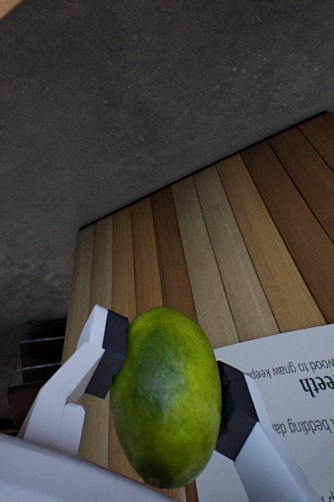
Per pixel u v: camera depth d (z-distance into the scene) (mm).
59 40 1052
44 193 1618
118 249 1600
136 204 1722
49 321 2883
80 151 1428
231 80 1235
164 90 1233
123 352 107
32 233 1870
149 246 1496
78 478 70
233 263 1217
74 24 1020
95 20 1017
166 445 98
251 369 1010
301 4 1063
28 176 1512
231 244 1265
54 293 2499
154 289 1348
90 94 1211
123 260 1538
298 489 102
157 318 118
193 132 1416
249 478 112
